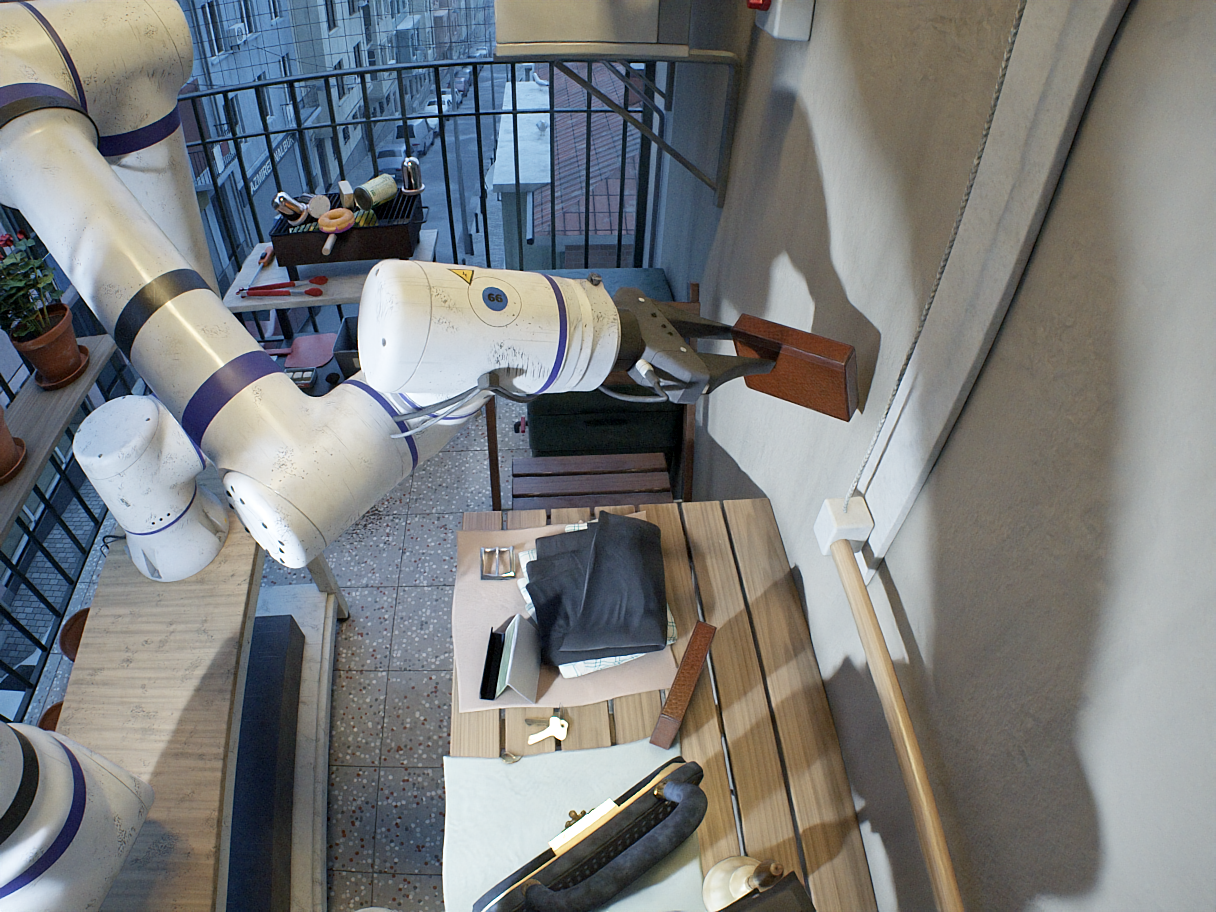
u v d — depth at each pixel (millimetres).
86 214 480
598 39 901
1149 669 301
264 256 1917
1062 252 373
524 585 902
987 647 472
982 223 443
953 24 446
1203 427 270
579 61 1750
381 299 455
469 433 2173
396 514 1932
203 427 490
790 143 848
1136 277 309
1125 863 303
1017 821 406
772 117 905
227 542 1103
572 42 904
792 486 929
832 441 786
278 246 1745
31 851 451
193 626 980
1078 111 329
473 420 2216
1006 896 403
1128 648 320
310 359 2185
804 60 763
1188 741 271
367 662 1596
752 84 976
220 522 1092
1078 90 319
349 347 2208
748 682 816
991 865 428
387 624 1676
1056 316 386
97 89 562
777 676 821
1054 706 384
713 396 1368
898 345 614
